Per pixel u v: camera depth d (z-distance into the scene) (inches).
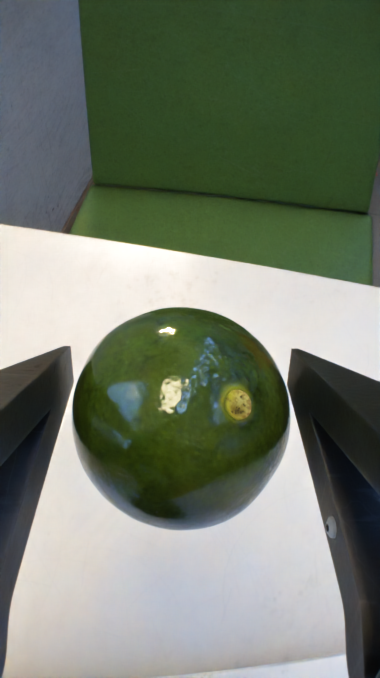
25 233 18.05
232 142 32.54
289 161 32.61
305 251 32.43
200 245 32.93
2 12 38.55
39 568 12.19
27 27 42.29
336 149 31.57
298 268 31.73
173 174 34.55
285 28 27.83
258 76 29.78
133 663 11.00
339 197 33.42
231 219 34.05
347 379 4.70
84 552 12.39
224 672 10.35
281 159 32.63
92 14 29.06
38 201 50.92
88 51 30.47
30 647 11.20
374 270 56.10
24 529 4.59
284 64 29.08
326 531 4.58
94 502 13.05
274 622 11.38
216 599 11.72
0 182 44.14
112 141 33.84
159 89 31.27
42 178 50.72
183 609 11.62
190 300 16.28
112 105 32.36
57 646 11.21
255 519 12.70
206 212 34.45
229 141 32.54
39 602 11.75
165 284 16.64
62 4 46.52
